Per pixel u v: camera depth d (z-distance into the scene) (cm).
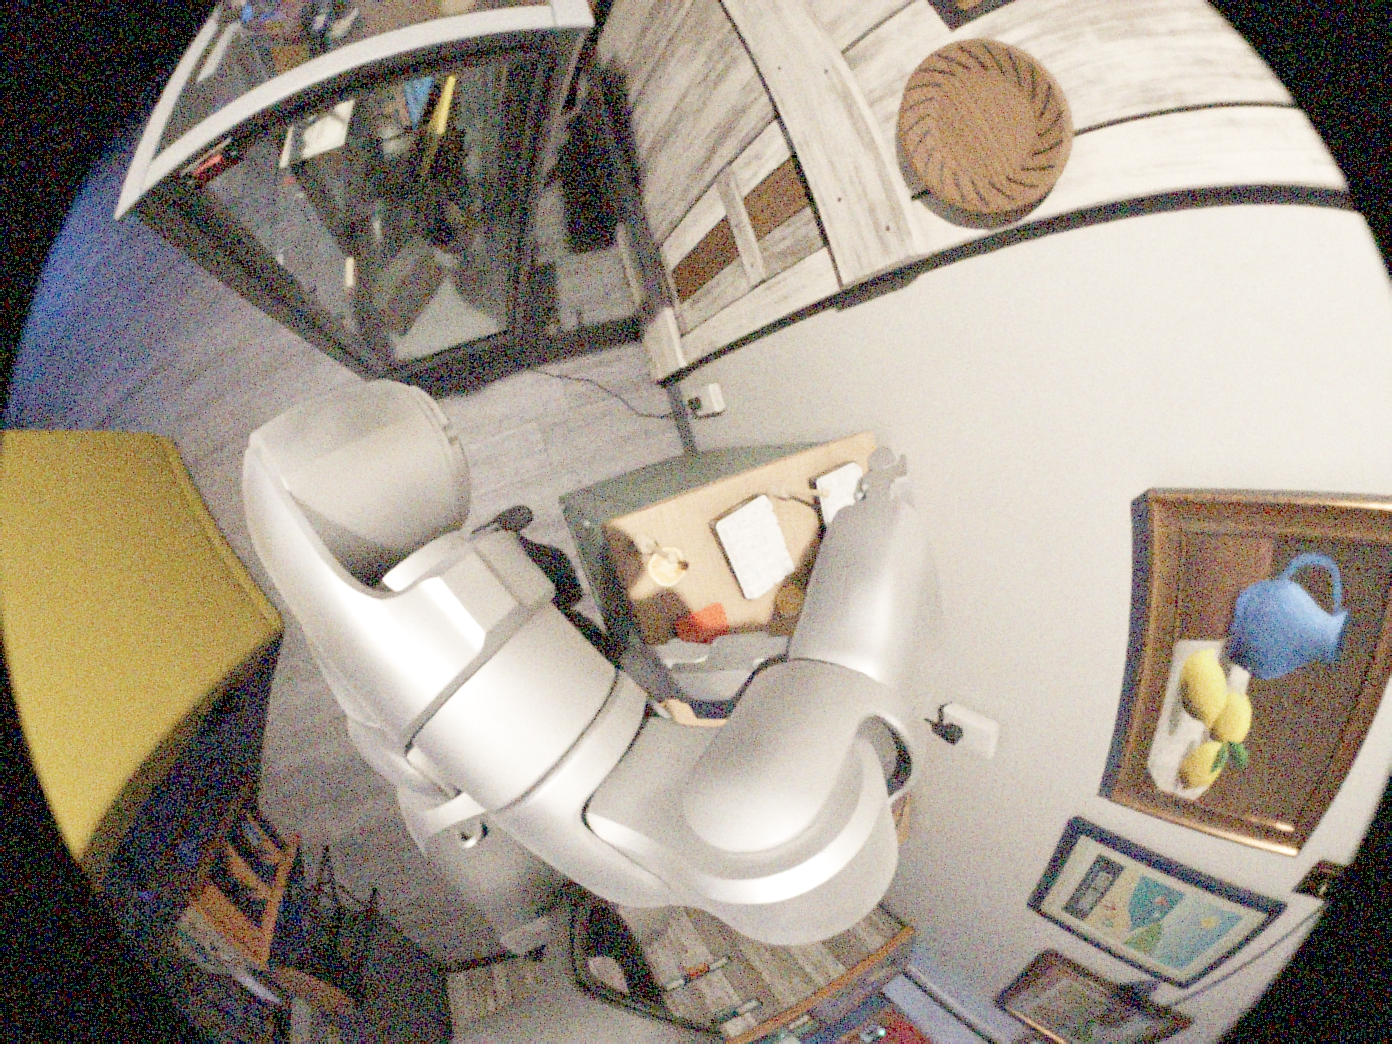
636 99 77.0
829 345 70.6
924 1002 146.8
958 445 55.5
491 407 115.9
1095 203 22.6
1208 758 24.5
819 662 11.3
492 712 8.4
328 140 26.3
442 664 7.7
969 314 45.7
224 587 68.4
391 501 9.9
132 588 32.5
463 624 8.3
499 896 19.1
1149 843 32.3
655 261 101.1
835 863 6.7
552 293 118.4
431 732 8.1
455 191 49.2
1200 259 17.1
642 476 101.3
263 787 82.9
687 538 54.9
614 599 87.4
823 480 60.1
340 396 9.7
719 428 117.6
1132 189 18.2
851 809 7.5
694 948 127.4
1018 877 61.0
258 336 75.7
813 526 63.4
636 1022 10.0
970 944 80.1
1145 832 33.5
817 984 99.9
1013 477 49.0
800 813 7.6
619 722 10.0
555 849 8.5
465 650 8.1
